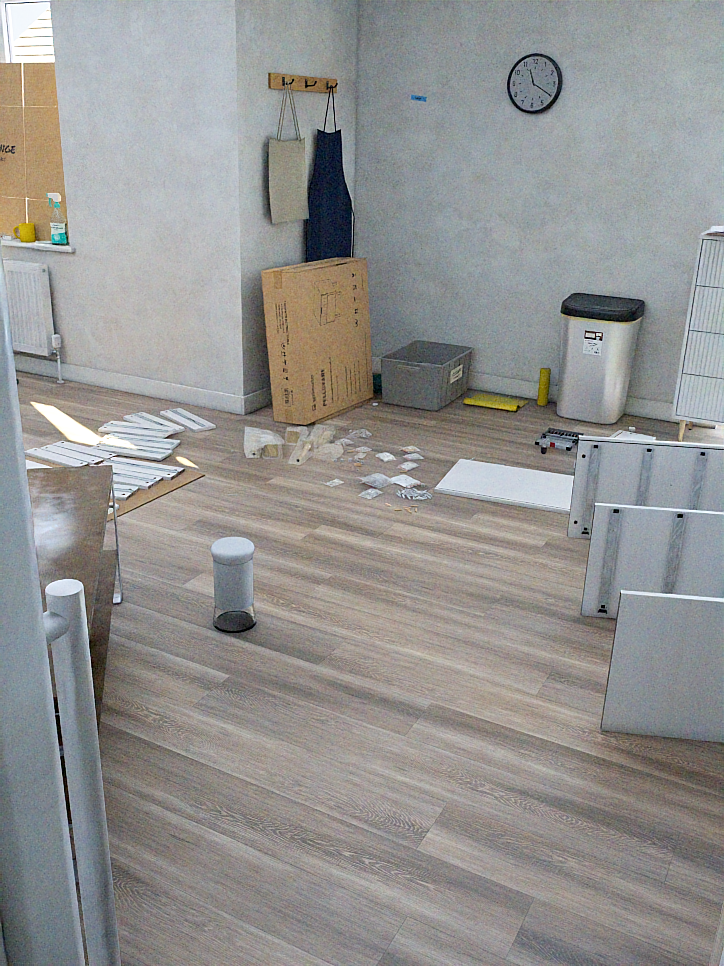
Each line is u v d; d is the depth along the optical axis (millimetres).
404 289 5313
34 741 485
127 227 4702
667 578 2784
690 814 2046
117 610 2822
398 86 4954
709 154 4339
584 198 4676
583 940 1719
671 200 4483
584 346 4619
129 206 4653
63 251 4915
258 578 3045
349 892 1813
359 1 4908
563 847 1942
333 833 1964
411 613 2855
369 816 2015
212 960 1657
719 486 3272
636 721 2301
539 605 2925
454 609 2886
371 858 1899
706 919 1772
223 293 4545
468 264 5082
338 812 2024
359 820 2002
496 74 4690
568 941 1716
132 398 4934
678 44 4256
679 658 2222
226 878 1838
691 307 4156
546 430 4533
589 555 2795
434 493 3785
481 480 3893
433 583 3045
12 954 512
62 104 4654
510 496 3734
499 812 2037
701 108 4294
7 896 496
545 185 4748
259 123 4355
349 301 4705
